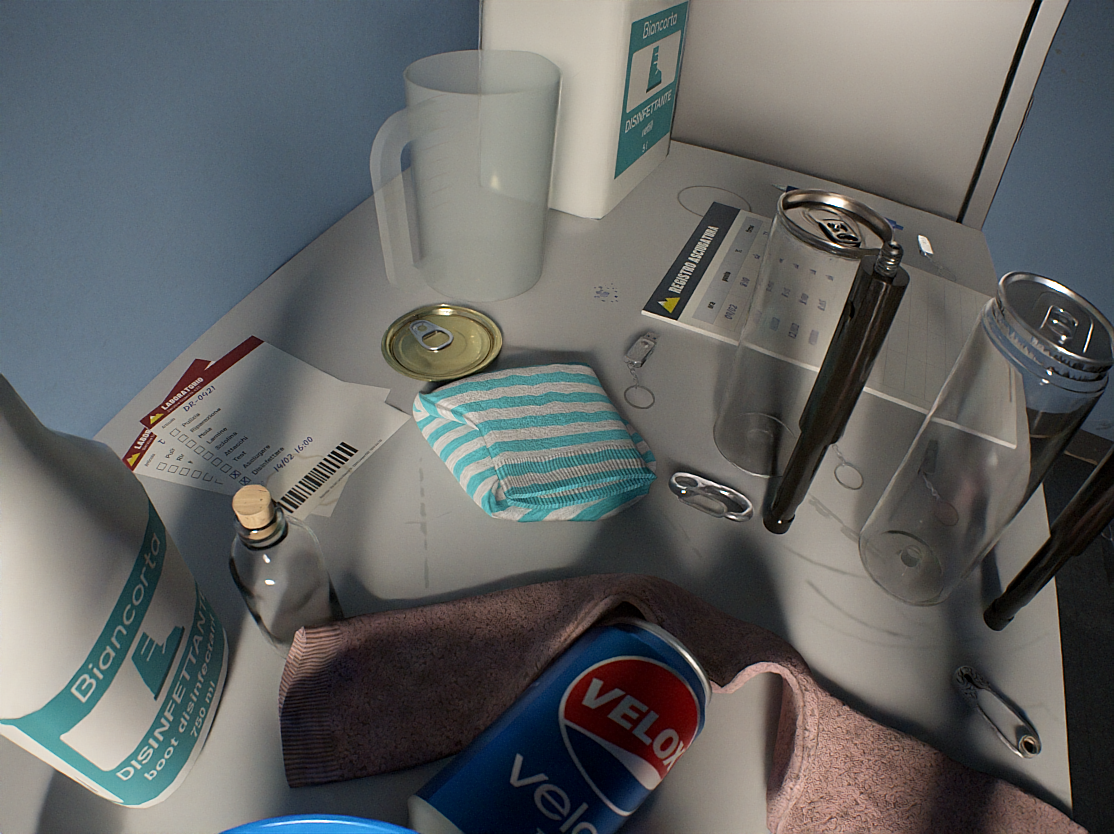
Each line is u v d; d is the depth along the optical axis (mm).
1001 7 589
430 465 399
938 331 523
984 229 1435
